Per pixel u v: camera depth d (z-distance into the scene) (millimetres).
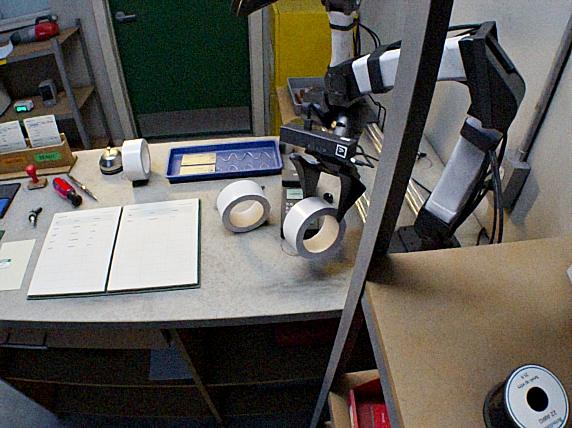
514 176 660
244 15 638
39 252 769
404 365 318
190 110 2640
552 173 587
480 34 394
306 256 680
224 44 2314
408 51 232
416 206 854
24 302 672
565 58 507
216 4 2113
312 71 1828
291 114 1588
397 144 272
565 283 376
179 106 2606
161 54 2306
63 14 1919
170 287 715
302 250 669
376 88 543
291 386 1377
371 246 355
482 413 279
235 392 1373
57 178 903
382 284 382
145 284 706
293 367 1095
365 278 384
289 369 1090
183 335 838
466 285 380
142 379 1047
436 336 338
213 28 2226
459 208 575
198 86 2512
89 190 909
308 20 1633
